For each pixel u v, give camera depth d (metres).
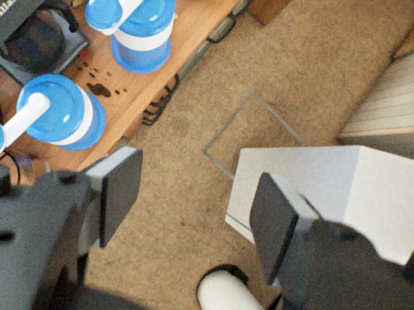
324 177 0.746
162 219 1.474
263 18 1.393
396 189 0.650
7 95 0.508
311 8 1.459
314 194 0.777
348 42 1.495
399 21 1.516
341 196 0.665
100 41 0.517
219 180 1.485
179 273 1.507
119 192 0.074
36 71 0.469
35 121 0.349
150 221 1.469
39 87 0.346
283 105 1.487
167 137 1.442
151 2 0.347
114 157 0.079
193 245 1.501
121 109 0.531
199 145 1.461
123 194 0.079
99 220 0.066
